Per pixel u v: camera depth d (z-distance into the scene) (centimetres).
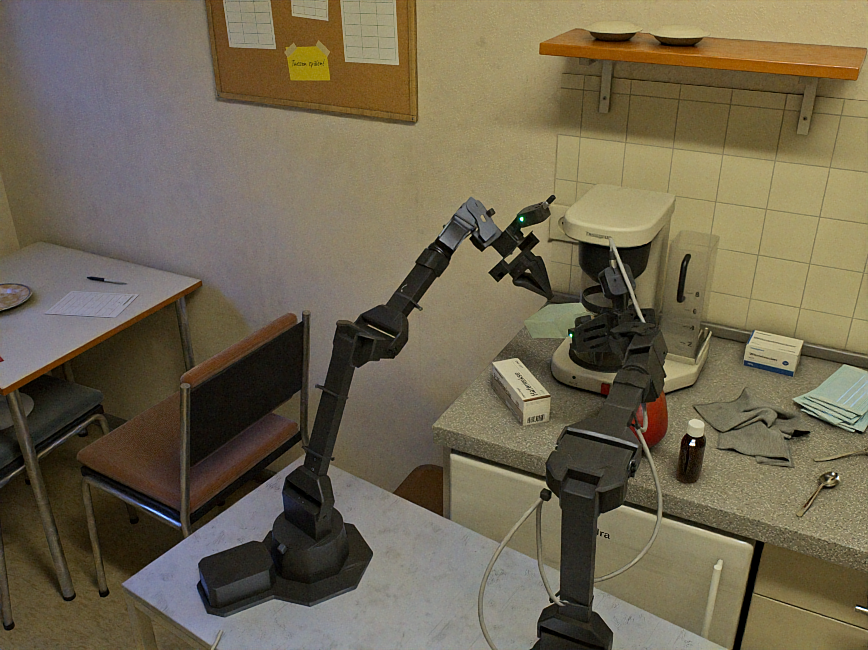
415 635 136.4
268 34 208.3
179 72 228.3
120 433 228.6
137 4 225.3
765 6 156.1
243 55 214.6
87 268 261.9
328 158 217.1
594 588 145.1
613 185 170.6
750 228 173.7
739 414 153.0
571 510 103.1
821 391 159.6
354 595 144.2
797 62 139.6
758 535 133.8
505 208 199.1
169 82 231.4
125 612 235.0
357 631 137.2
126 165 252.9
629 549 147.1
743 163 168.9
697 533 139.2
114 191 260.2
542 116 185.3
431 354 228.2
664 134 173.9
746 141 166.9
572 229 154.3
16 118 267.4
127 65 236.0
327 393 142.0
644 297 171.1
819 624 140.1
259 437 226.4
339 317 238.3
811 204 166.2
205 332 267.8
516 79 184.6
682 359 167.1
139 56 232.6
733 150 168.8
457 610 141.0
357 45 198.0
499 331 214.6
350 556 151.2
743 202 172.1
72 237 279.1
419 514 162.5
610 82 173.5
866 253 165.2
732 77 163.9
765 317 180.0
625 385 118.4
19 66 256.8
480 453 154.0
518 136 190.0
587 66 176.2
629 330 130.6
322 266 233.3
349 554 151.7
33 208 282.4
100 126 251.2
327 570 145.9
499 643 134.8
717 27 161.4
